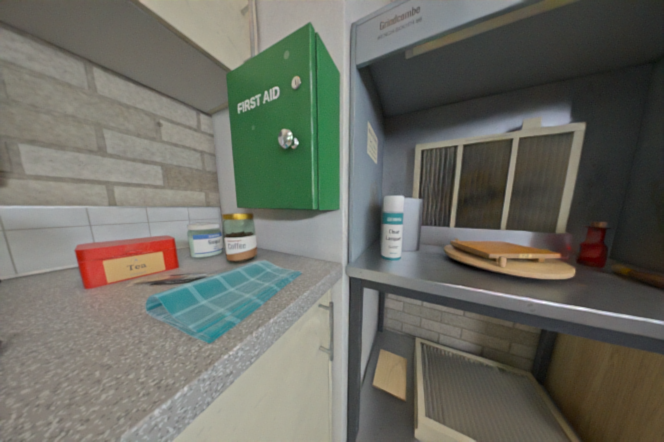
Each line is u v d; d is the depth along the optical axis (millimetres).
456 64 458
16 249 302
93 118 378
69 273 331
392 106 661
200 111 576
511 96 557
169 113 502
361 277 420
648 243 413
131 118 433
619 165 470
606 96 464
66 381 127
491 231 585
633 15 316
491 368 728
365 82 455
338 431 523
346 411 553
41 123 321
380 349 910
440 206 686
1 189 290
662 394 373
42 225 326
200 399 138
